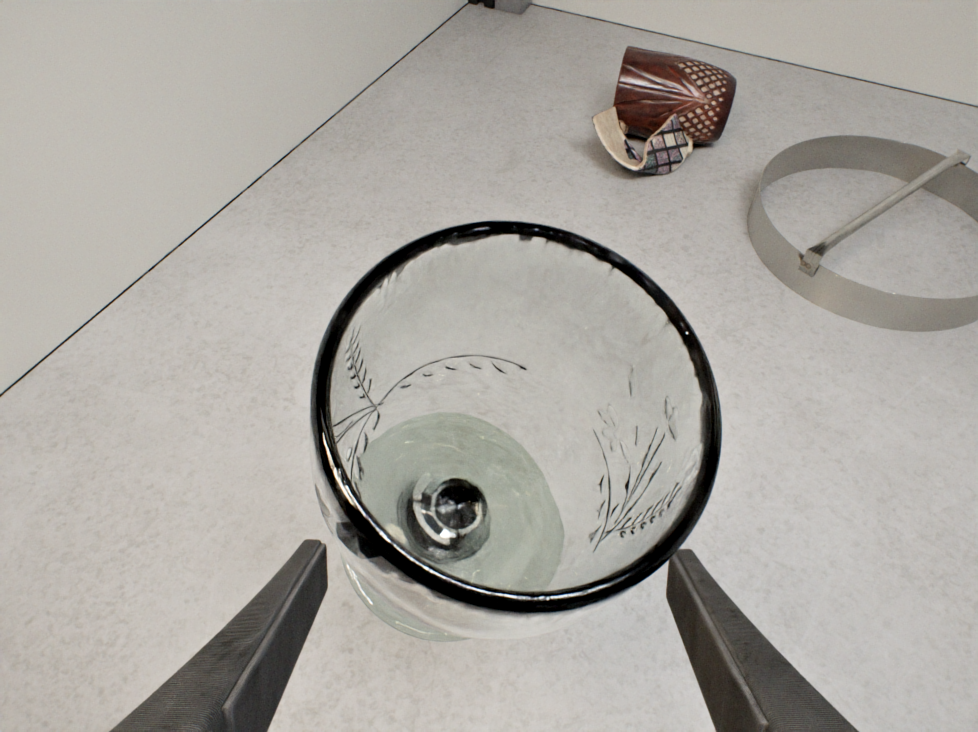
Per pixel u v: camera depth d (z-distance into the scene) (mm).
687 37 909
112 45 520
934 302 564
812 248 581
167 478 494
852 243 661
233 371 556
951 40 783
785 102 818
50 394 539
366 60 809
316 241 655
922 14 779
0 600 438
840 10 811
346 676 412
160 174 601
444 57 876
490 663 417
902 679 414
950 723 399
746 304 609
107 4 505
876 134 778
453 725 396
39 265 530
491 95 821
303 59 712
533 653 421
